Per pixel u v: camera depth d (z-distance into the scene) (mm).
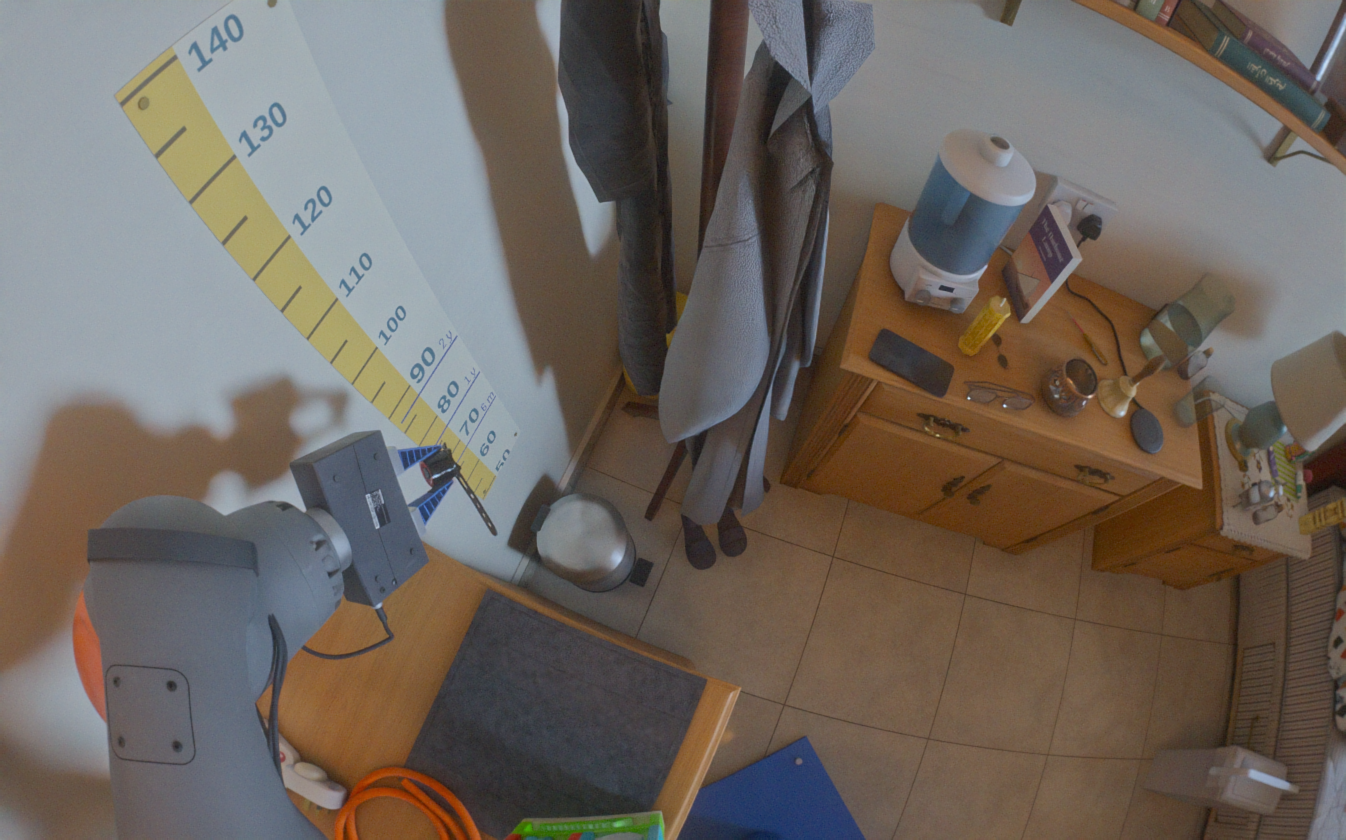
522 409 1017
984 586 1270
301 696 414
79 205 199
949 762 995
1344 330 620
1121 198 796
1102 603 1190
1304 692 576
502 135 673
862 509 1421
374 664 449
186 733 117
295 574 259
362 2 377
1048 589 1241
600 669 463
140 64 210
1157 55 567
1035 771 935
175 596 157
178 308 303
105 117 199
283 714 398
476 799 375
